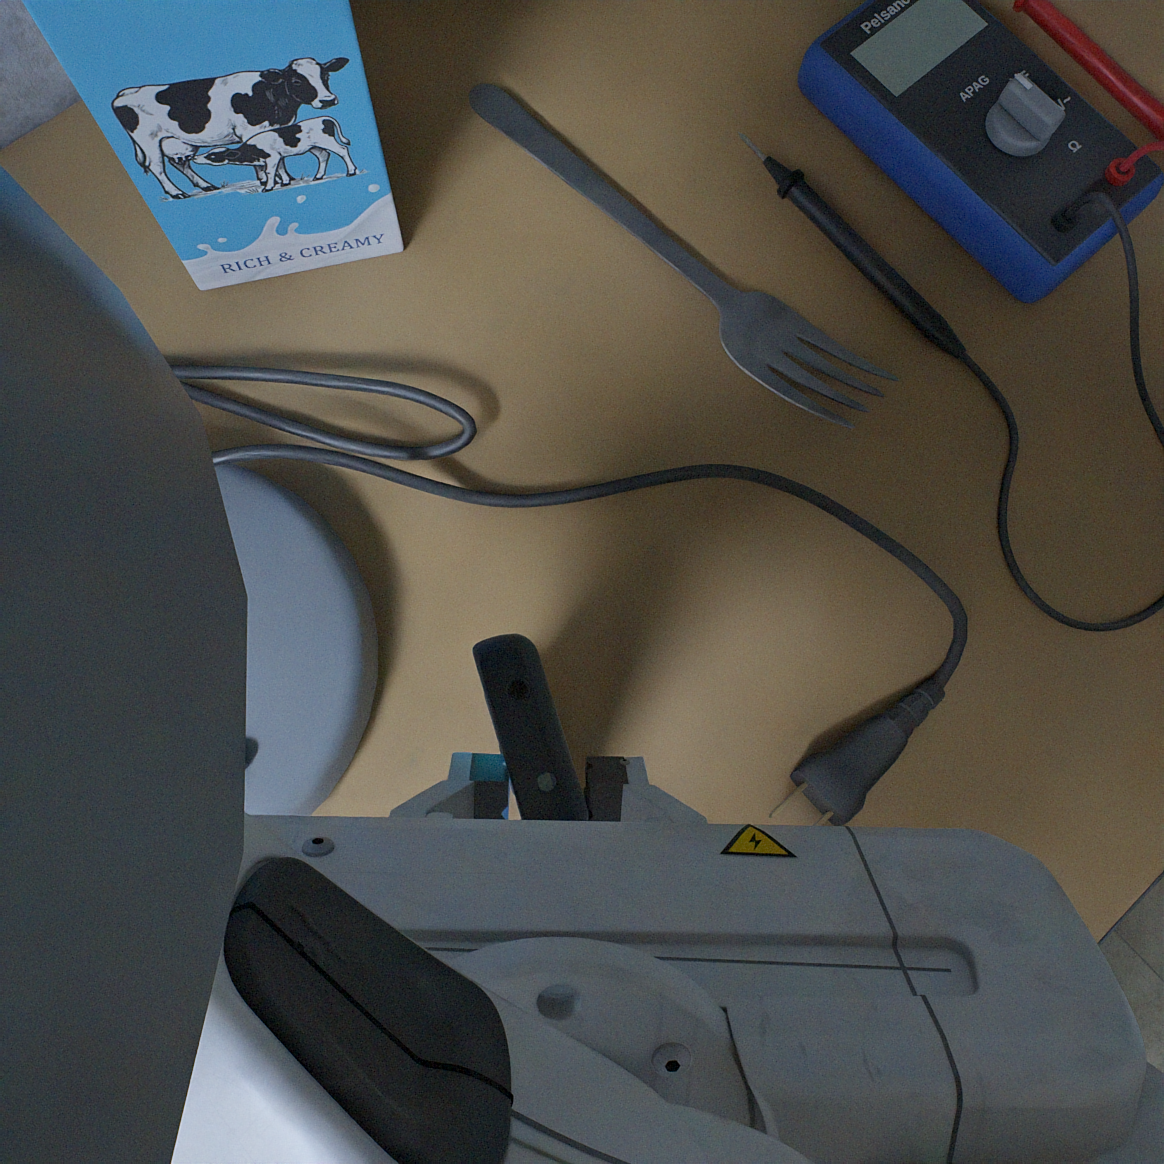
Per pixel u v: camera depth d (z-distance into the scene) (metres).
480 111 0.420
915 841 0.210
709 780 0.367
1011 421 0.404
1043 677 0.384
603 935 0.178
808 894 0.191
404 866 0.192
